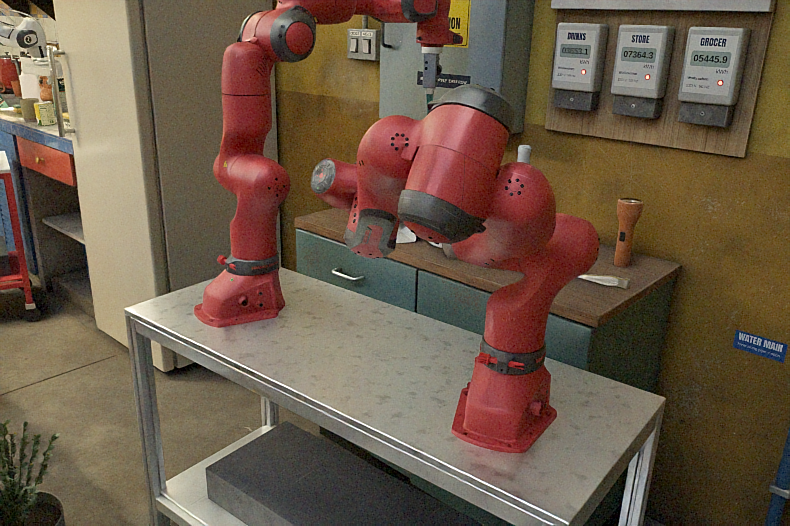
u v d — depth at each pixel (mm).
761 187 1602
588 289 1588
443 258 1766
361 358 1460
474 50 1886
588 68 1750
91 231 2819
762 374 1702
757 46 1525
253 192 1500
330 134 2584
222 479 1751
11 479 1538
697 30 1552
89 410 2478
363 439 1239
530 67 1941
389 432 1203
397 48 2073
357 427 1238
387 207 1064
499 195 898
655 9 1623
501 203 900
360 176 1026
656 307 1737
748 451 1772
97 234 2784
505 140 891
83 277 3486
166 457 2230
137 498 2039
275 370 1401
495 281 1621
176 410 2493
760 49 1522
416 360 1458
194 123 2491
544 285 1147
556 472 1109
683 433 1885
